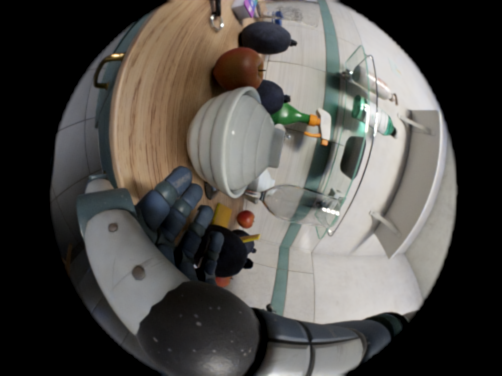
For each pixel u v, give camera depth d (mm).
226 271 125
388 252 228
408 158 182
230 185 103
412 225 135
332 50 141
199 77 85
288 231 495
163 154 87
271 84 144
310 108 285
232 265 128
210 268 70
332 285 340
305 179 386
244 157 85
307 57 195
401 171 230
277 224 494
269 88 145
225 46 82
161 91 55
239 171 92
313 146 334
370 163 291
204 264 69
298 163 371
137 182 65
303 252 522
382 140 235
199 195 76
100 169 253
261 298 308
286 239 518
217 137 66
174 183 50
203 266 68
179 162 111
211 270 69
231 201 326
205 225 79
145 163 69
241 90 66
